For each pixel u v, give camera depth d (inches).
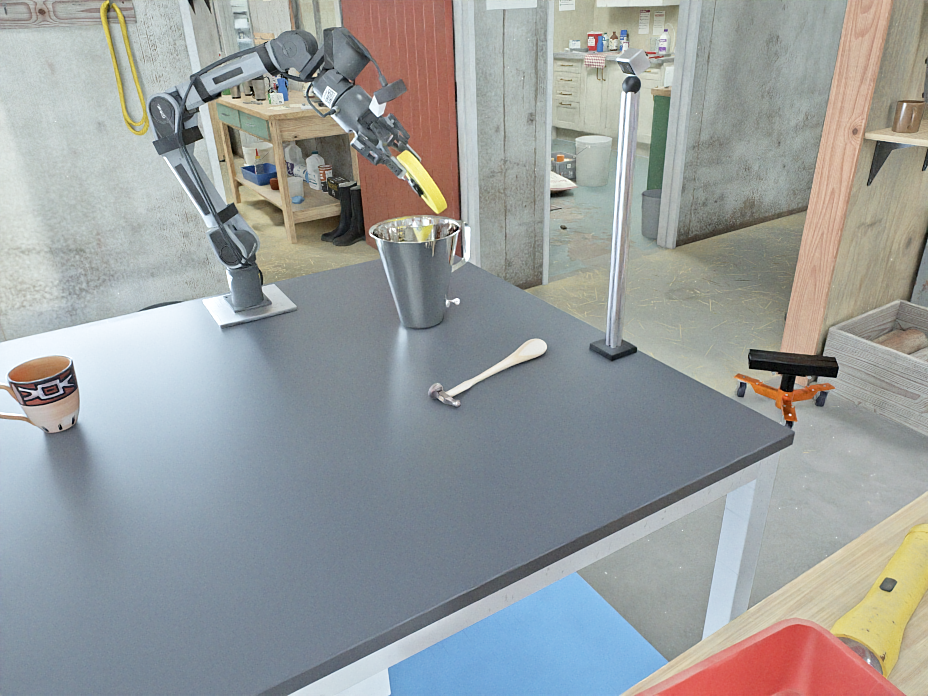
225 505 34.50
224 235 52.61
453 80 126.62
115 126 97.03
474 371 46.02
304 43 46.36
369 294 59.08
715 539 78.63
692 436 38.29
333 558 30.88
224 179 259.16
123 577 30.34
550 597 60.12
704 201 168.92
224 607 28.58
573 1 287.66
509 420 40.48
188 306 58.25
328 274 63.93
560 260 164.27
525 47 126.88
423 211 148.01
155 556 31.44
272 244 184.59
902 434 95.54
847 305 106.09
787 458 91.68
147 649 26.83
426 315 51.55
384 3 138.34
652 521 34.96
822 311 101.79
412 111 140.36
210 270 111.52
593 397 42.44
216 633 27.40
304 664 25.94
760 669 23.39
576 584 61.34
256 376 46.59
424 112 136.29
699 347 121.34
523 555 30.59
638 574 74.34
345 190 180.88
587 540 31.97
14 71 88.80
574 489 34.56
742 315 132.60
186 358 49.44
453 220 51.94
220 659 26.29
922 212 107.72
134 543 32.27
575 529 31.96
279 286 61.64
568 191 222.99
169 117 49.50
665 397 42.11
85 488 36.20
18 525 33.75
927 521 31.64
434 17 124.09
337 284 61.52
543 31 127.63
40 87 90.86
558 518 32.68
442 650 55.63
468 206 134.92
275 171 218.91
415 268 48.92
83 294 102.87
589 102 280.06
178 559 31.21
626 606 70.50
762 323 129.08
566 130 300.28
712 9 147.39
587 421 40.06
